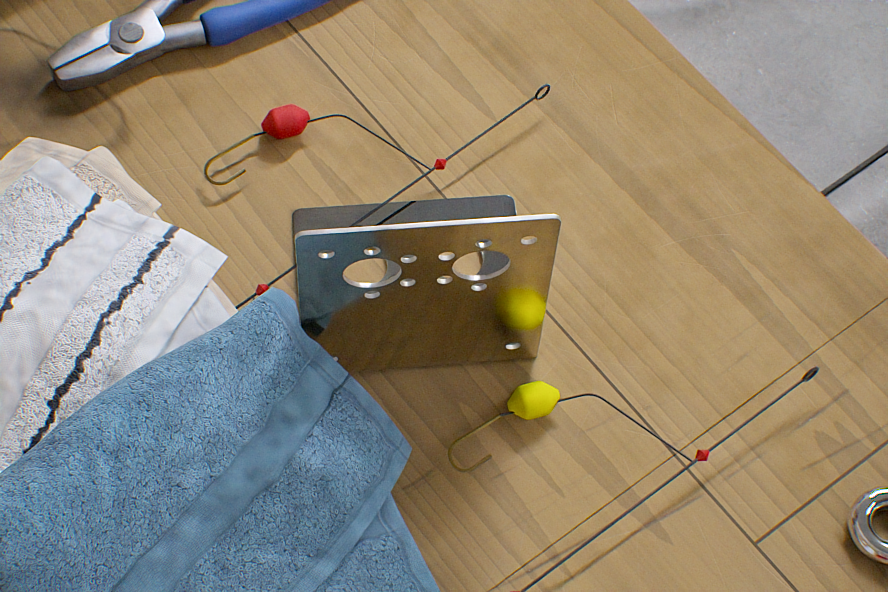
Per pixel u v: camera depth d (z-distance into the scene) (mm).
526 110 862
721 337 810
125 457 688
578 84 870
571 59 877
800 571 760
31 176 762
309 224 825
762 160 854
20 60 864
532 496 770
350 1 888
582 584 753
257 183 837
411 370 796
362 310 742
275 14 868
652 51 881
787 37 2010
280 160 843
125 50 853
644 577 756
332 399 746
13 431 708
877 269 829
